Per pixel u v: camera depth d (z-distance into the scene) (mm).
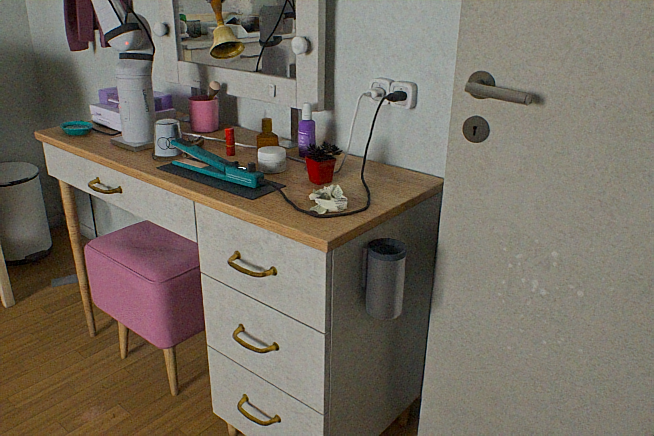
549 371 1156
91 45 2226
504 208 1107
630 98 911
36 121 2651
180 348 1959
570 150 996
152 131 1558
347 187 1295
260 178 1260
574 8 921
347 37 1441
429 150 1387
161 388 1770
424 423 1416
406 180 1344
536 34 970
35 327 2054
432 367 1344
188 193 1270
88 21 2007
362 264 1176
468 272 1202
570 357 1117
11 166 2419
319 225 1100
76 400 1710
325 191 1212
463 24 1043
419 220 1322
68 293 2274
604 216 994
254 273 1161
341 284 1133
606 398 1097
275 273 1174
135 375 1824
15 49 2493
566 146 998
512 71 1015
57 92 2525
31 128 2641
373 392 1376
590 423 1134
